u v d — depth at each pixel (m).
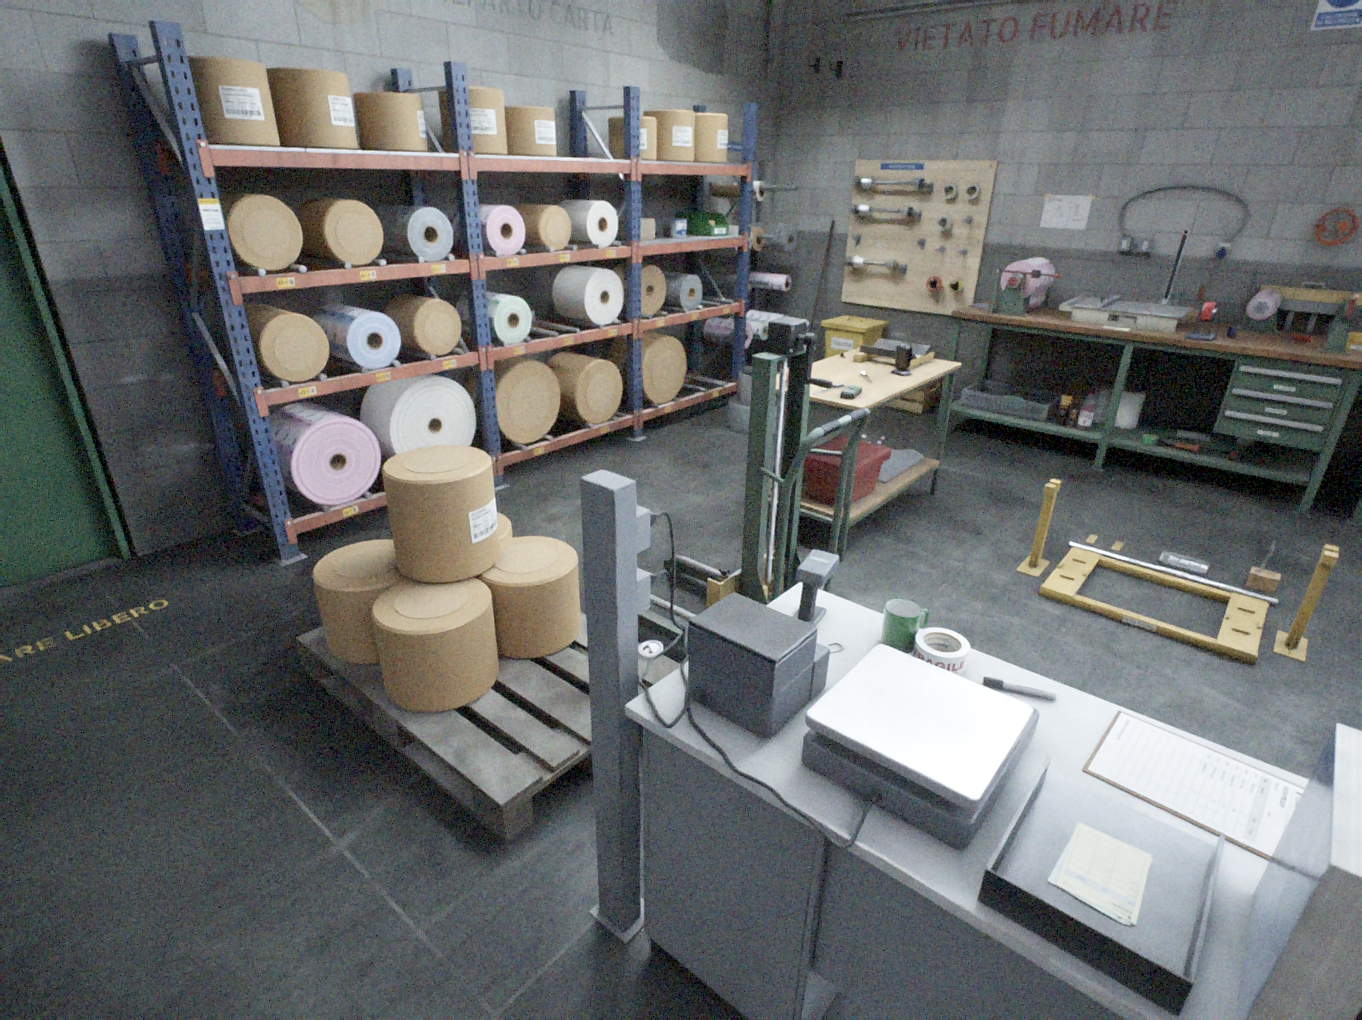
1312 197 4.300
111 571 3.374
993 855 1.068
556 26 4.416
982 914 1.054
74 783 2.218
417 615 2.257
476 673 2.335
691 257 5.833
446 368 3.859
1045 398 5.414
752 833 1.369
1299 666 2.863
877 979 1.296
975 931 1.121
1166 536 3.897
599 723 1.581
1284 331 4.520
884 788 1.201
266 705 2.554
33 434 3.149
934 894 1.091
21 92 2.775
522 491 4.298
